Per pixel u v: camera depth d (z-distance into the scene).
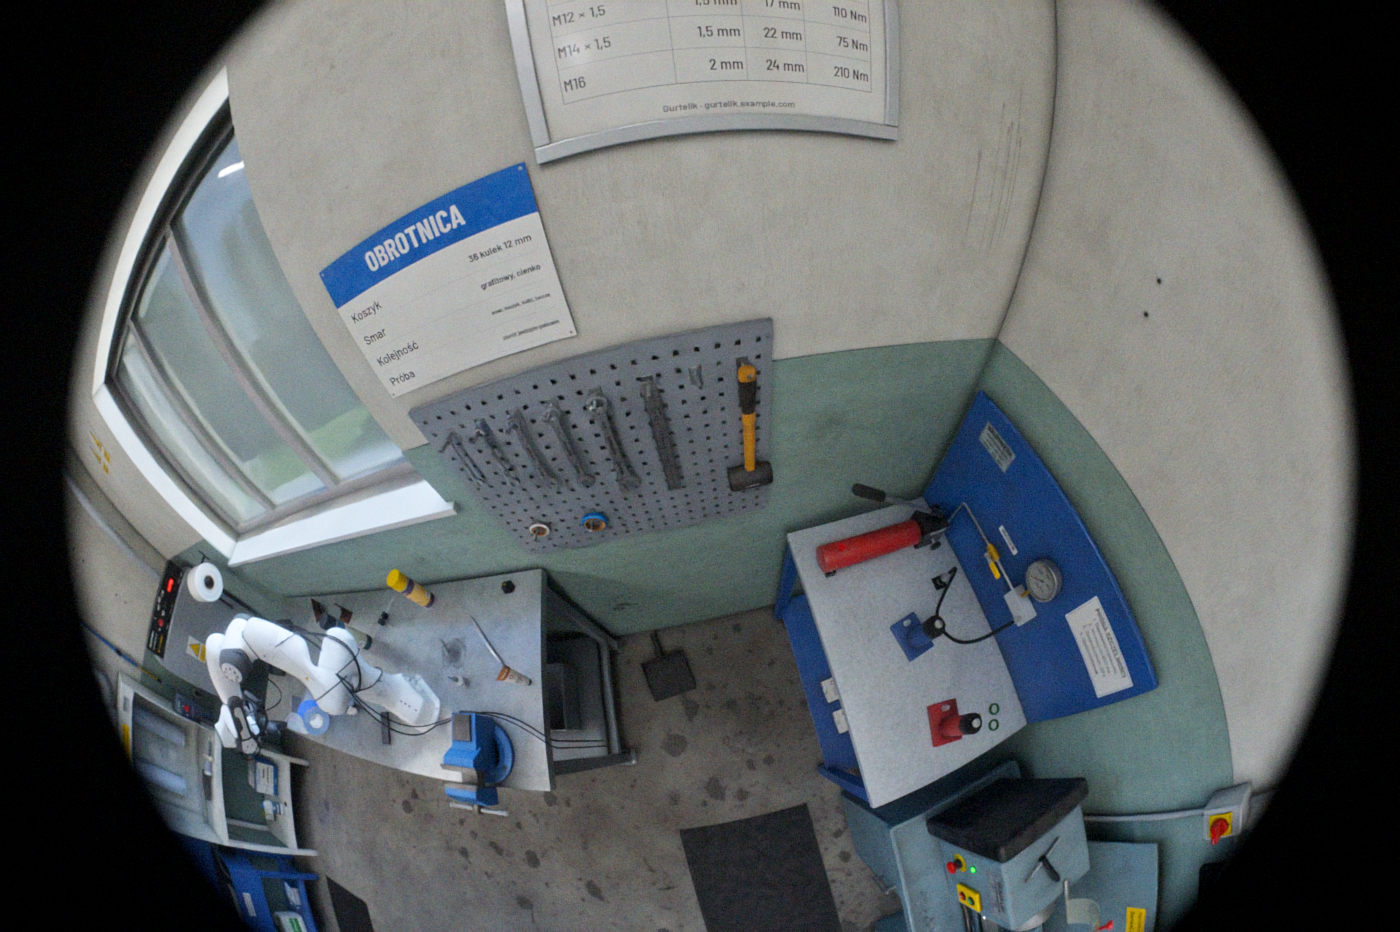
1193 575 0.247
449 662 0.906
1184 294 0.200
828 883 0.907
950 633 0.893
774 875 0.975
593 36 0.223
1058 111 0.253
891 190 0.456
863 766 0.706
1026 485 0.703
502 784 0.675
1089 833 0.277
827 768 1.170
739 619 1.836
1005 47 0.190
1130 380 0.381
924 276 0.594
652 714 1.549
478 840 1.028
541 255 0.455
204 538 0.554
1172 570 0.300
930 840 0.561
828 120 0.356
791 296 0.602
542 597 1.065
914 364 0.769
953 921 0.335
